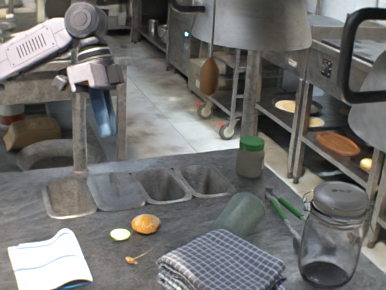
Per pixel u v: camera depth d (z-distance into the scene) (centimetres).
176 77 505.1
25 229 103.6
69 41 96.7
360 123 43.6
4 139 300.2
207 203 118.4
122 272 93.6
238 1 69.5
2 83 100.4
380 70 42.8
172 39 500.5
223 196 121.7
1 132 311.5
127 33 676.4
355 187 90.8
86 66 88.7
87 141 306.9
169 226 108.8
